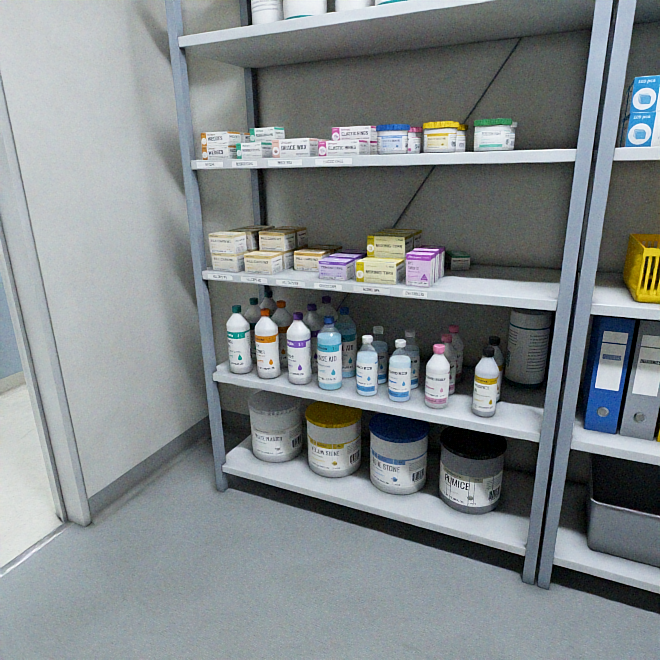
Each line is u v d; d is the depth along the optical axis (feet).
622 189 4.785
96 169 5.412
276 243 5.465
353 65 5.500
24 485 6.650
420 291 4.516
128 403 6.214
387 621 4.557
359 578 5.036
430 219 5.638
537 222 5.183
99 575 5.149
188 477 6.738
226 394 7.751
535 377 5.241
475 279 4.832
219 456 6.240
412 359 5.243
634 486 5.262
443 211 5.552
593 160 4.720
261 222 6.472
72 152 5.131
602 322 4.178
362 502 5.545
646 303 3.914
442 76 5.157
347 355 5.585
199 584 5.009
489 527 5.123
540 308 4.124
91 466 5.811
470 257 5.575
